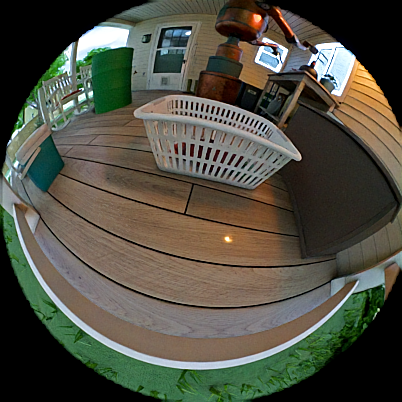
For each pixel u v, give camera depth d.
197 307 0.246
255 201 0.509
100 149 0.488
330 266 0.381
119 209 0.350
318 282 0.321
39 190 0.203
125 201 0.372
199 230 0.383
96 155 0.457
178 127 0.290
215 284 0.295
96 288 0.183
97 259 0.236
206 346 0.093
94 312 0.073
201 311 0.238
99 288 0.188
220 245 0.369
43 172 0.186
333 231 0.270
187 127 0.289
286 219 0.495
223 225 0.411
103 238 0.280
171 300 0.242
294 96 0.551
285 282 0.321
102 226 0.299
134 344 0.053
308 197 0.455
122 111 0.870
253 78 1.555
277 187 0.617
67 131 0.558
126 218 0.341
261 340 0.096
